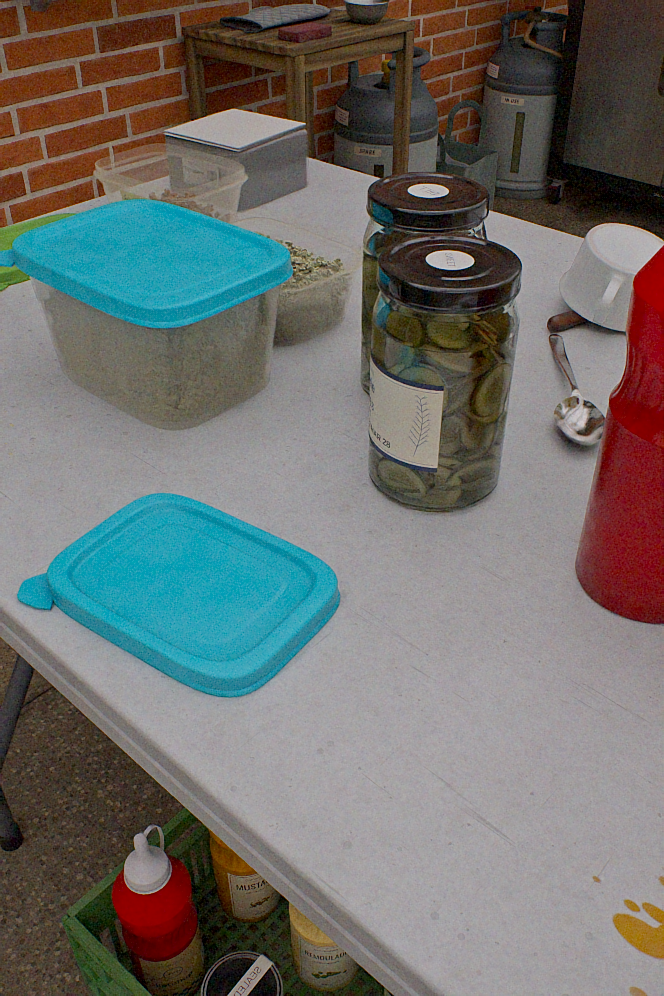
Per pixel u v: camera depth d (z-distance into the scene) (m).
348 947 0.415
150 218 0.752
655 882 0.405
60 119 2.076
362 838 0.424
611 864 0.412
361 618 0.538
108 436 0.691
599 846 0.420
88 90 2.099
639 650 0.517
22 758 1.346
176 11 2.181
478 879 0.407
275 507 0.622
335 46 2.061
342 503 0.625
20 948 1.119
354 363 0.780
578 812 0.434
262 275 0.656
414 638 0.525
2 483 0.644
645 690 0.494
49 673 0.542
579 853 0.417
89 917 1.003
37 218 1.054
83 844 1.235
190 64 2.219
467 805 0.437
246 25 2.181
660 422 0.463
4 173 2.033
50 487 0.640
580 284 0.818
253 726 0.475
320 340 0.813
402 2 2.729
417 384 0.556
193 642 0.509
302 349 0.799
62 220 0.738
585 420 0.700
